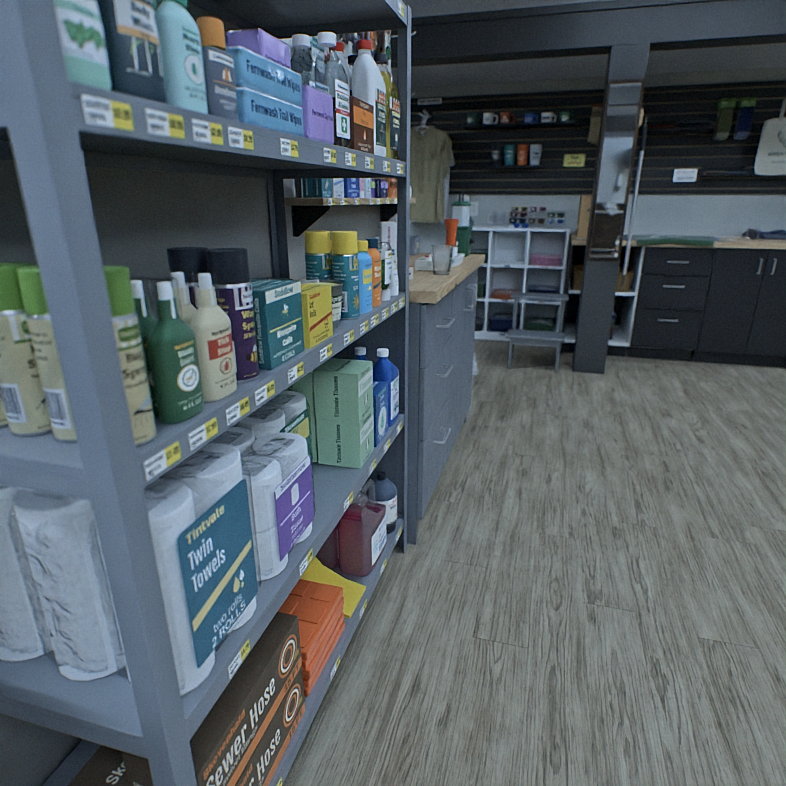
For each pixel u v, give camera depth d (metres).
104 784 0.879
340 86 1.017
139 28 0.533
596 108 4.138
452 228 2.371
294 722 1.096
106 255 1.040
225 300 0.759
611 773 1.162
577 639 1.515
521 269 4.795
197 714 0.730
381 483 1.708
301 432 1.259
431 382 1.822
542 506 2.171
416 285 1.712
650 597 1.675
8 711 0.749
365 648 1.485
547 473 2.432
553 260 4.390
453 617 1.595
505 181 4.590
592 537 1.972
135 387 0.578
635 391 3.468
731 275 3.778
